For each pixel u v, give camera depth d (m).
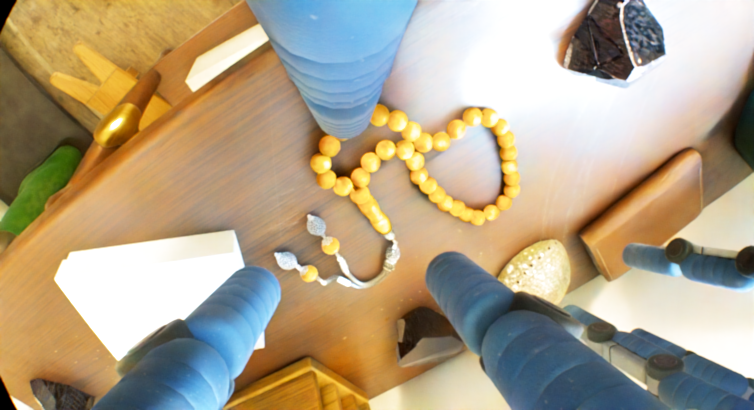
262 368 0.281
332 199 0.199
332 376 0.304
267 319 0.089
